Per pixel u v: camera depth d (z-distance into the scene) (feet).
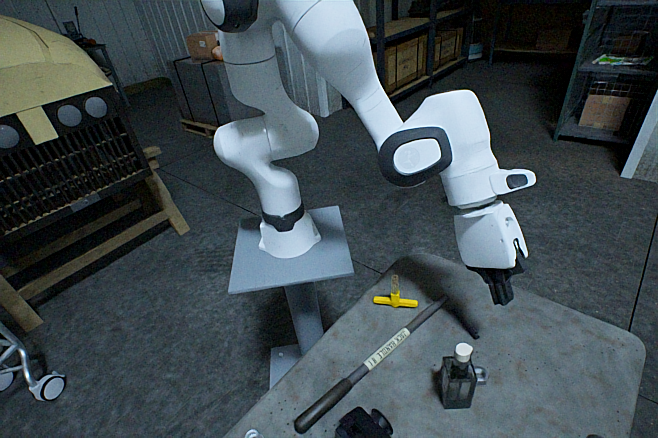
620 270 6.328
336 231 3.648
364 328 2.580
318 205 8.981
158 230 8.765
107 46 18.510
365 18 14.093
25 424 5.090
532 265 6.628
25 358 5.157
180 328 6.226
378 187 9.405
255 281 3.172
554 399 2.059
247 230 3.812
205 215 9.112
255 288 3.118
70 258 8.184
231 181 10.475
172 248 8.118
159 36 18.808
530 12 17.332
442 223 7.905
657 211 7.531
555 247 6.954
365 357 2.392
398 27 13.570
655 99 7.594
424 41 14.451
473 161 1.790
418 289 2.830
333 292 6.562
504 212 1.839
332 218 3.840
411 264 3.065
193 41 12.092
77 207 6.019
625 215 7.526
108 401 5.252
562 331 2.407
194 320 6.342
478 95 14.428
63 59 5.371
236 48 2.289
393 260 7.097
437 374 2.248
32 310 6.549
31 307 7.008
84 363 5.831
